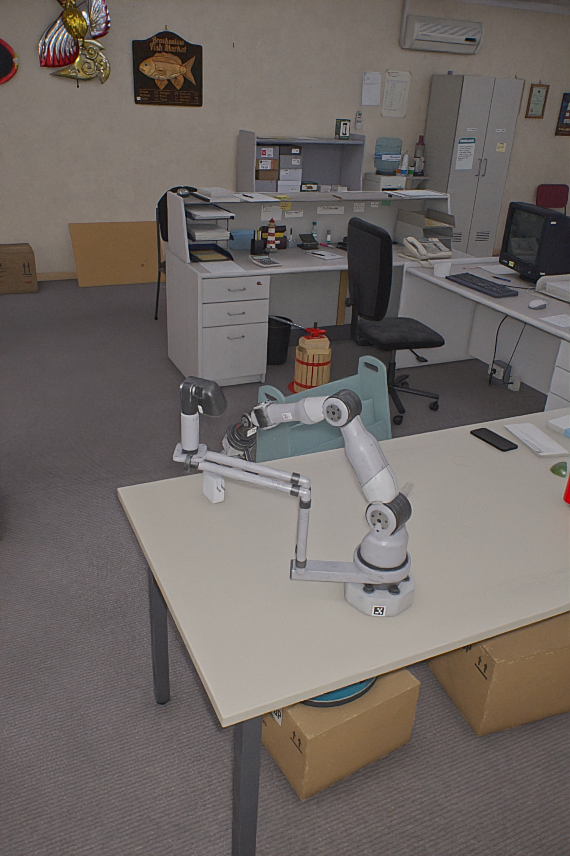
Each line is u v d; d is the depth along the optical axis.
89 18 5.570
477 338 4.848
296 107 6.672
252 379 4.401
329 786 1.889
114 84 5.925
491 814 1.840
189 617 1.391
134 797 1.831
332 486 1.880
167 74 6.019
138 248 6.463
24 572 2.632
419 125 7.305
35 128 5.815
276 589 1.483
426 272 4.336
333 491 1.856
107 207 6.328
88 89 5.858
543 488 1.928
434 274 4.266
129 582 2.611
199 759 1.944
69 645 2.307
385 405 3.526
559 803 1.879
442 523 1.744
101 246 6.331
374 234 3.550
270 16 6.223
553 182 8.383
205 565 1.544
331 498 1.824
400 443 2.131
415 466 2.005
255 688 1.236
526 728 2.098
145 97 6.048
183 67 6.055
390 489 1.354
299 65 6.515
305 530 1.345
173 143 6.334
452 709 2.148
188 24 5.970
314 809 1.827
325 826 1.786
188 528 1.668
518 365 4.523
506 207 8.244
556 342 4.202
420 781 1.917
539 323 3.480
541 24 7.407
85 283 6.236
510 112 7.082
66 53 5.618
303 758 1.783
